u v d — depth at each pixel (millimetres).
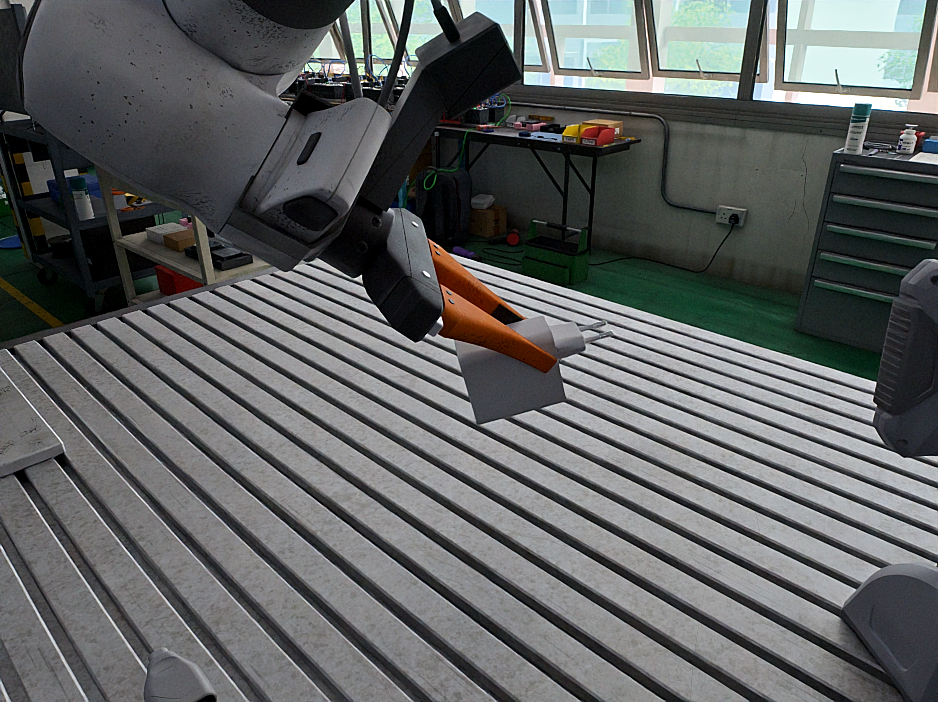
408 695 416
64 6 318
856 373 2672
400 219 464
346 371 782
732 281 3635
